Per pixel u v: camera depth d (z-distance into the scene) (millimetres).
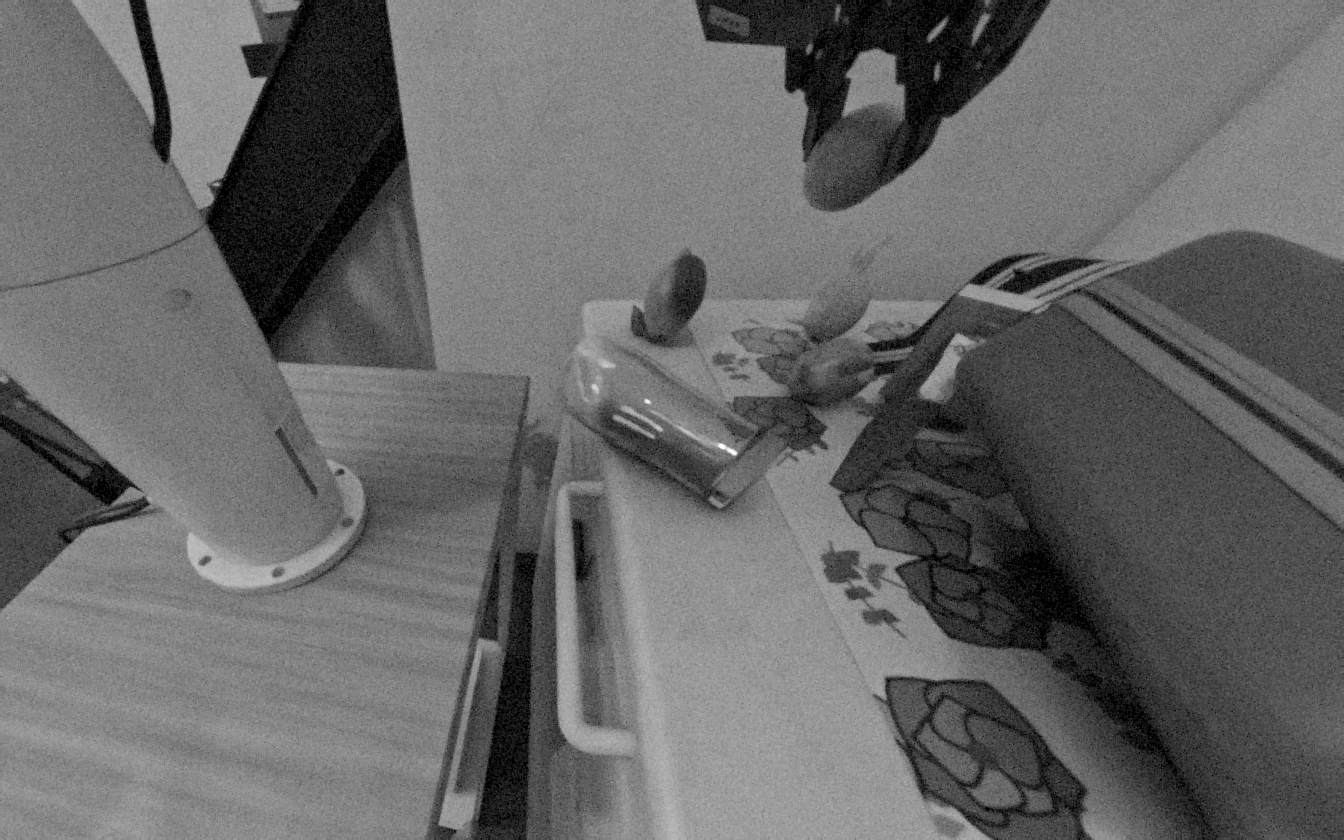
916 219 447
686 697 194
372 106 531
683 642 212
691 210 467
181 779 163
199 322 128
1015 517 250
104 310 109
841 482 265
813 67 230
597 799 278
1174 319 127
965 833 154
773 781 170
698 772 174
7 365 116
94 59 90
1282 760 81
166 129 106
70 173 91
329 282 1256
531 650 1102
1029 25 164
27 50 79
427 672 186
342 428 314
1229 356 112
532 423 768
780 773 172
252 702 182
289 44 487
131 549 245
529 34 368
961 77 180
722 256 502
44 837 153
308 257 1157
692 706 191
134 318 114
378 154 946
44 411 195
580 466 453
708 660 205
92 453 1365
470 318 607
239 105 926
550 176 455
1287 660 83
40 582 233
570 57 377
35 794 162
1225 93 339
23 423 2014
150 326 118
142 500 269
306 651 196
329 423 320
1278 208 326
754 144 413
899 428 224
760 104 388
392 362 1479
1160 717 133
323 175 601
